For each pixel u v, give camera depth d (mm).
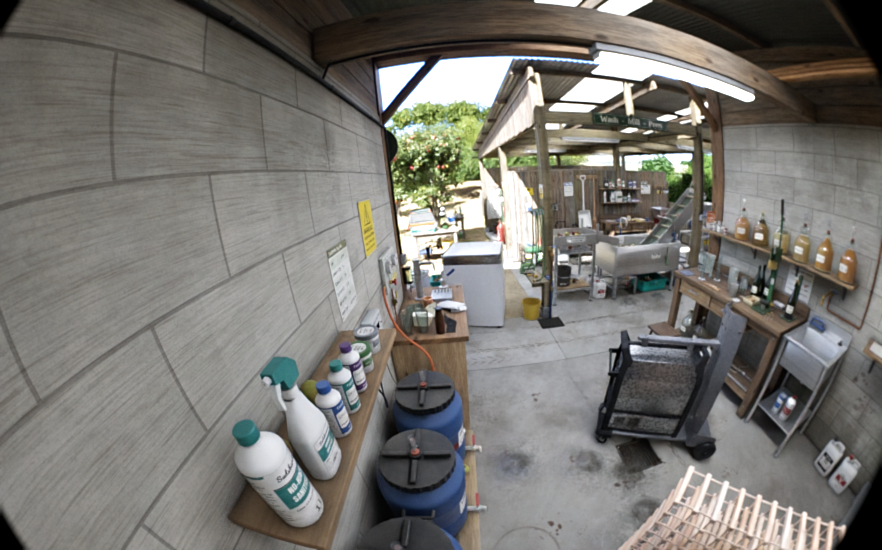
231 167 521
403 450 1061
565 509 1291
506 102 4143
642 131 5148
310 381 687
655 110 3855
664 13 1165
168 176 347
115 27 147
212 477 343
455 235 6892
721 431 1308
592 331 3236
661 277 4055
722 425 1352
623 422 1603
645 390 1464
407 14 828
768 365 1119
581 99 3963
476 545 985
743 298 1564
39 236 120
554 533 1149
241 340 530
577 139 4227
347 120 1314
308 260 886
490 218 9661
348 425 574
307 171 899
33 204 106
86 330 187
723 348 1159
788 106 650
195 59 350
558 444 1825
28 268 104
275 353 649
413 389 1442
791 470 582
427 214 11123
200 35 340
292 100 772
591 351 2863
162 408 291
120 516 134
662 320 3083
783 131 972
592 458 1612
